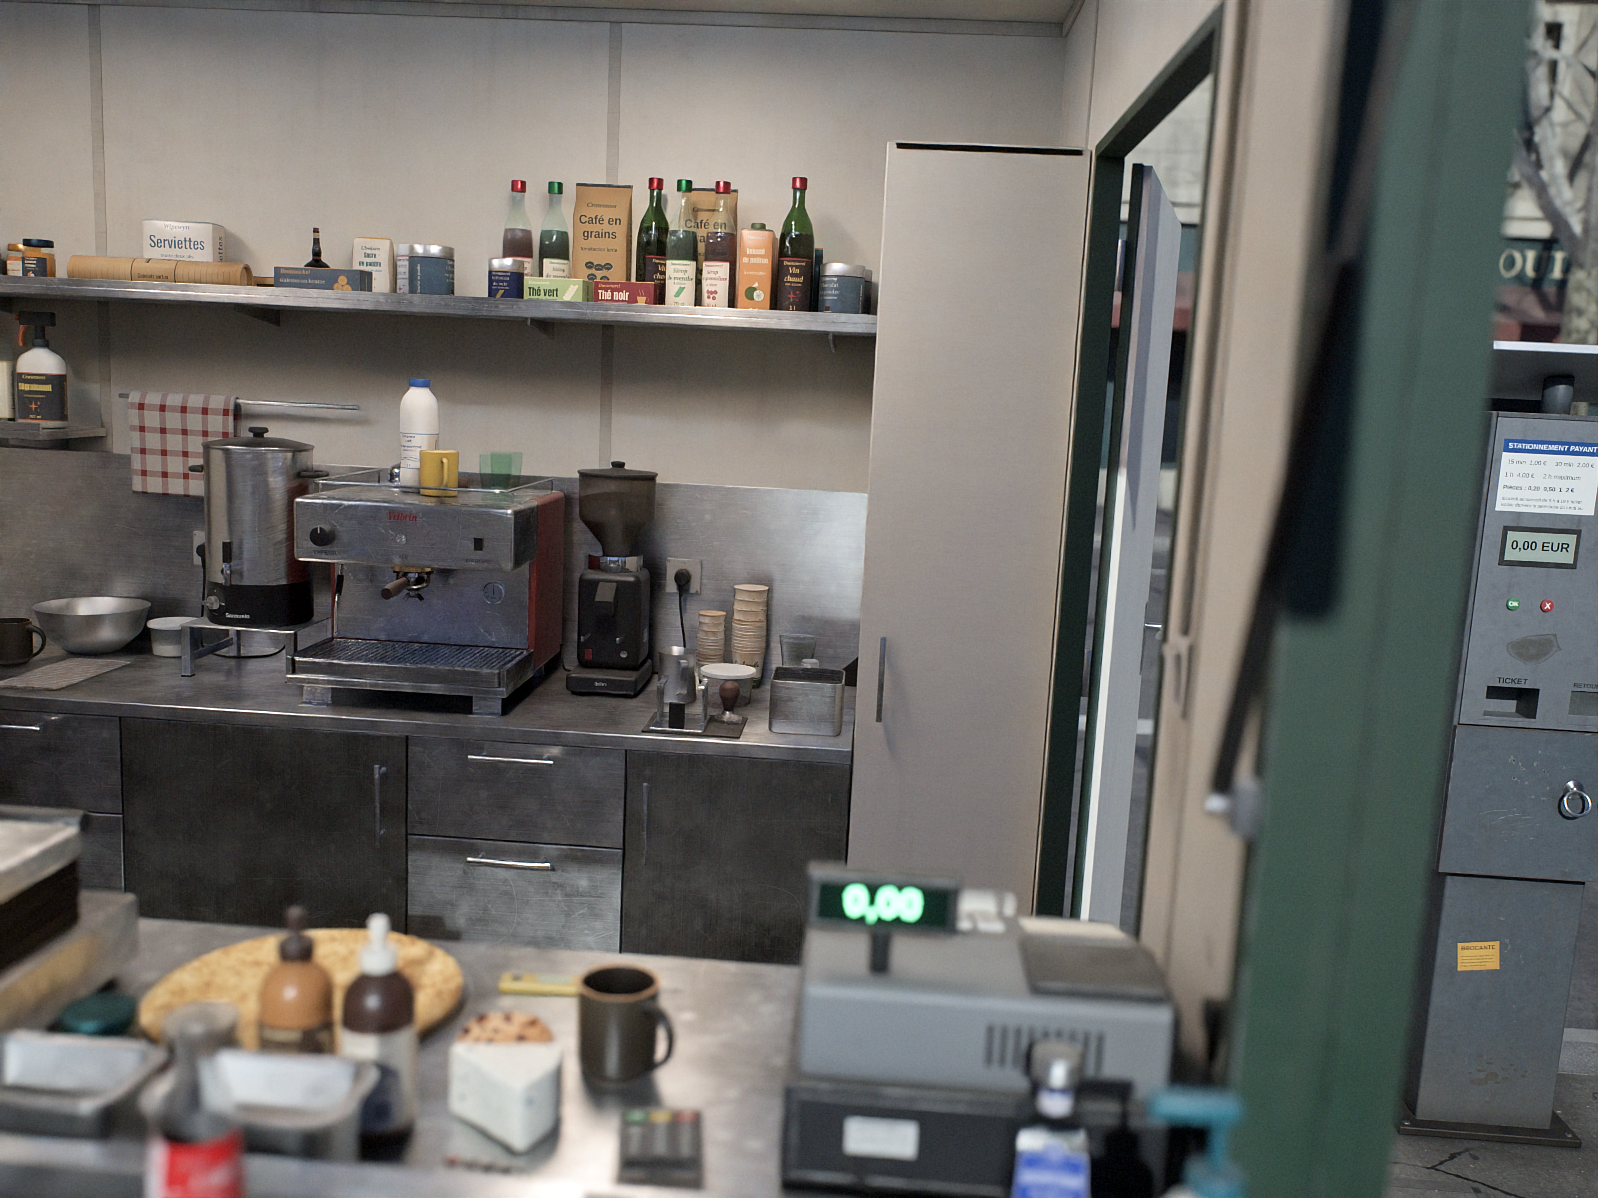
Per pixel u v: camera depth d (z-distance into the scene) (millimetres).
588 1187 1069
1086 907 2636
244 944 1625
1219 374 1423
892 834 2712
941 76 3039
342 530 2774
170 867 2826
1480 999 3043
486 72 3103
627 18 3053
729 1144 1282
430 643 2991
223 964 1569
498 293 2972
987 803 2690
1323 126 896
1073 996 1204
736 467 3203
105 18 3141
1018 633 2634
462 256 3170
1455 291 884
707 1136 1294
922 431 2587
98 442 3296
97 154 3188
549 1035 1447
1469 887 3006
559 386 3201
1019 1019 1200
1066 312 2536
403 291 3089
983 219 2520
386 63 3114
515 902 2787
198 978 1531
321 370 3233
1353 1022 964
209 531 2983
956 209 2521
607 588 3007
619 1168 1188
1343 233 887
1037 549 2607
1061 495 2588
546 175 3129
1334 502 913
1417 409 897
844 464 3185
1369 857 945
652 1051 1388
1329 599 923
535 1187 1066
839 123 3068
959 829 2702
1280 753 941
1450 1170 2928
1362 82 872
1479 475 2866
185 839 2814
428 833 2777
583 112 3102
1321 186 893
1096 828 2616
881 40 3035
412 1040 1258
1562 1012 3036
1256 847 955
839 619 3234
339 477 2940
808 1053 1218
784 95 3067
